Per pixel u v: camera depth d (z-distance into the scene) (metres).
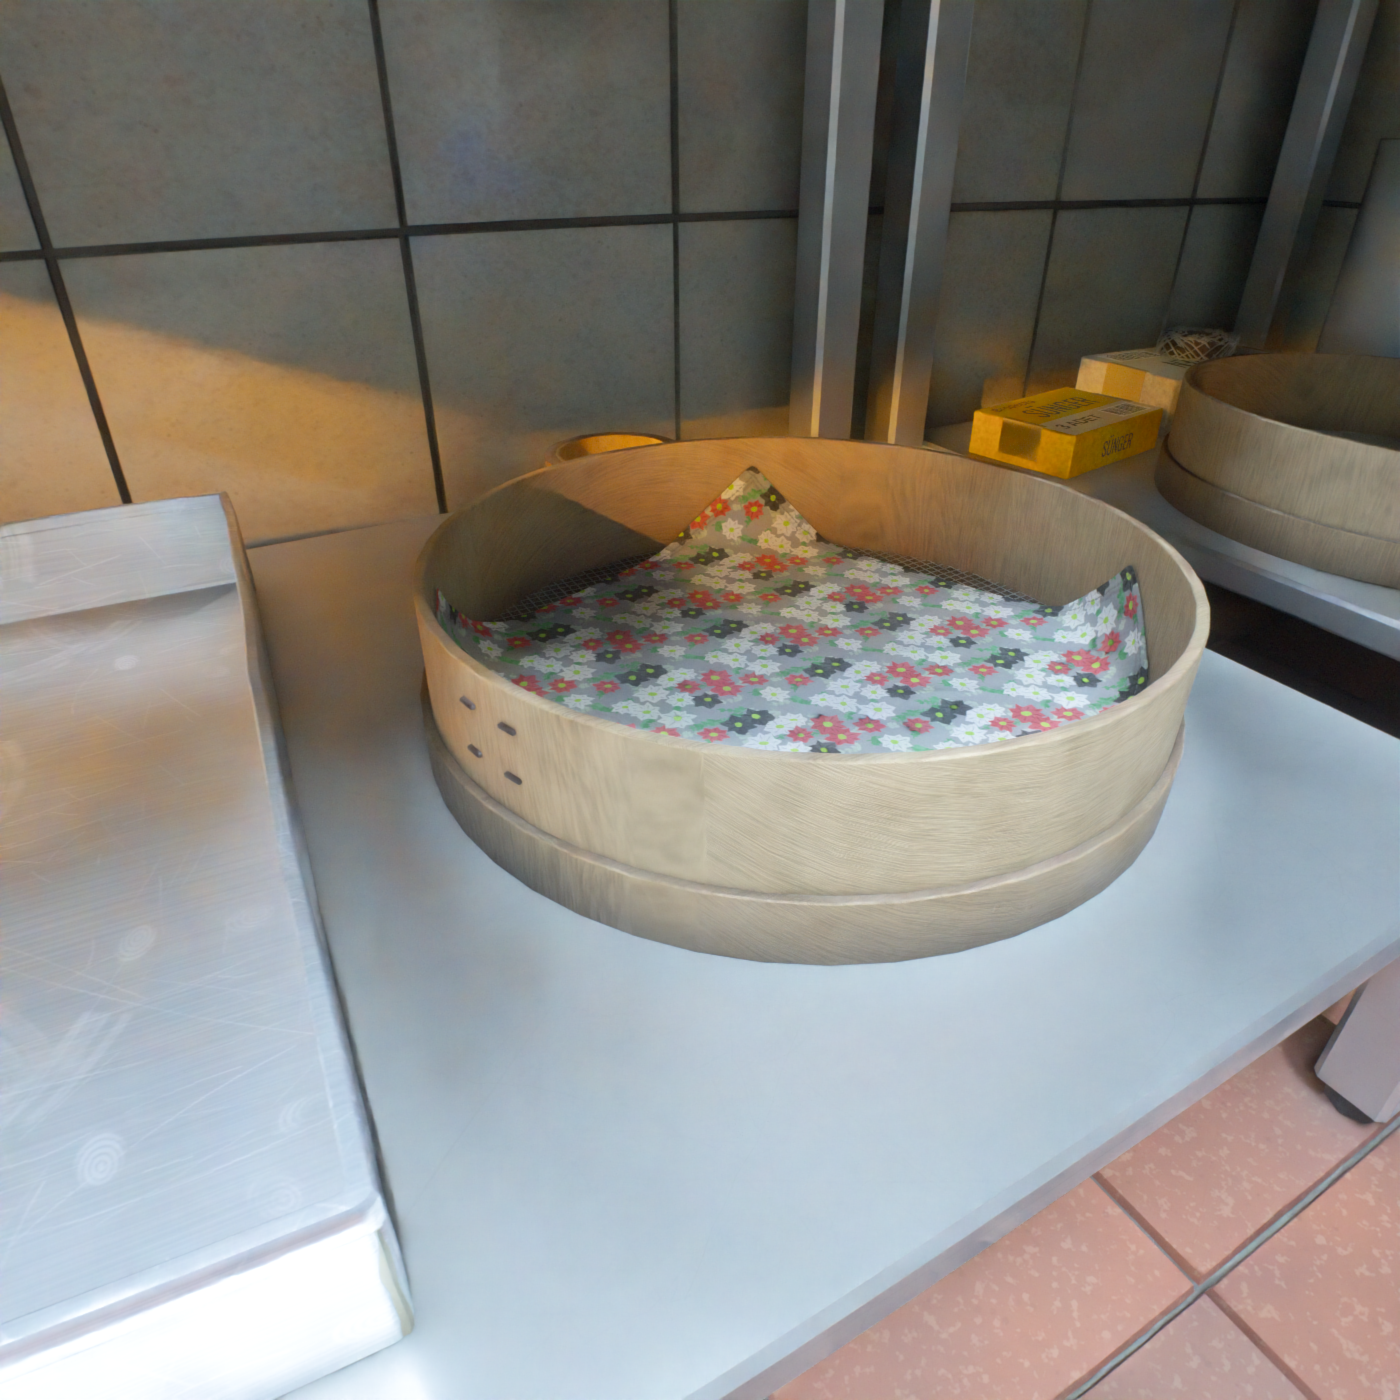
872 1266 0.223
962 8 0.644
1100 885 0.329
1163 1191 0.463
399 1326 0.204
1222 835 0.360
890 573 0.534
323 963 0.228
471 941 0.313
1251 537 0.609
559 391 0.695
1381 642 0.528
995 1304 0.418
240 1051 0.270
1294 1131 0.490
